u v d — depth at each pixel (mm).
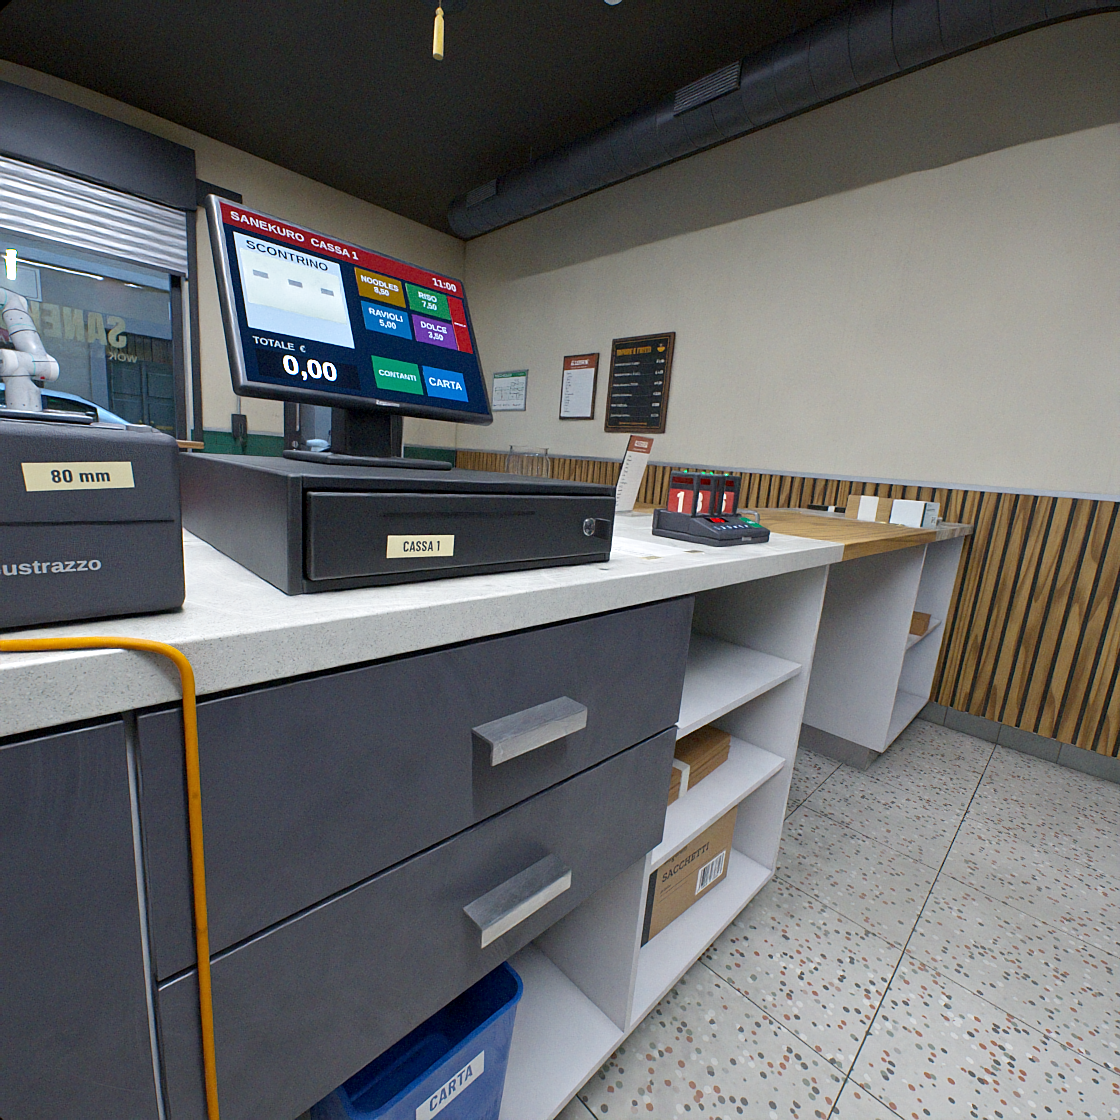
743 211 3023
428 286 811
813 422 2847
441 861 522
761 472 3061
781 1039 1054
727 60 2448
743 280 3054
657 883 1087
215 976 387
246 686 377
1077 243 2101
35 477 311
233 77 2824
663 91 2683
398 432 4739
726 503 1117
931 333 2455
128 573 350
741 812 1389
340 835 439
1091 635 2153
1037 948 1316
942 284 2412
